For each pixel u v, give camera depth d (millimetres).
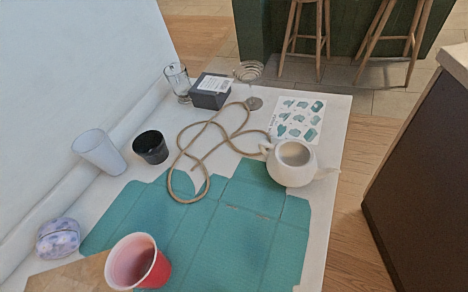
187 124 819
